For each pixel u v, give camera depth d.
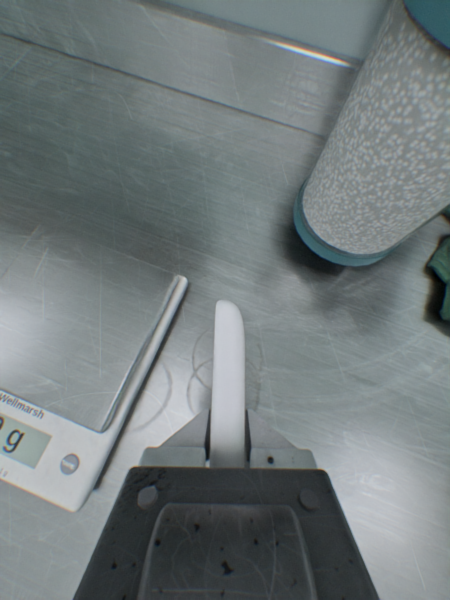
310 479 0.084
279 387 0.237
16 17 0.334
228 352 0.124
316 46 0.263
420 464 0.223
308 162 0.317
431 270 0.279
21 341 0.207
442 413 0.236
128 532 0.068
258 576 0.050
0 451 0.193
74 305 0.217
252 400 0.233
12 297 0.217
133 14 0.282
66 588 0.190
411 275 0.276
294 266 0.274
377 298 0.267
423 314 0.264
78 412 0.193
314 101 0.295
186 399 0.231
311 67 0.267
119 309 0.218
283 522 0.060
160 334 0.226
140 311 0.218
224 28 0.264
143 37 0.300
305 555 0.053
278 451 0.105
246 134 0.327
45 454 0.194
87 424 0.191
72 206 0.286
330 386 0.239
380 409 0.235
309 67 0.267
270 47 0.264
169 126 0.326
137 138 0.318
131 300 0.220
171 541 0.055
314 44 0.262
